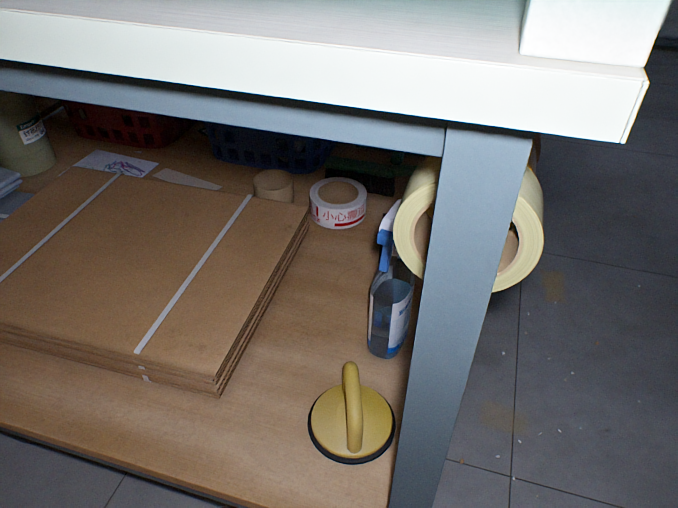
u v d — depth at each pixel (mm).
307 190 1121
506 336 1074
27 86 323
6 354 785
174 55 235
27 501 817
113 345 716
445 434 412
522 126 209
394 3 257
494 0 262
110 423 699
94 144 1269
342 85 221
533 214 356
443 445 422
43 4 254
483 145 251
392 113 263
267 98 279
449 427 404
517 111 206
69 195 989
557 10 190
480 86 204
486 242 286
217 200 978
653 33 186
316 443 673
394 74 211
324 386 744
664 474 854
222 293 792
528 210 356
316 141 1278
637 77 189
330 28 228
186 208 959
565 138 1712
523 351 1045
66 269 831
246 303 777
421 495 485
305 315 847
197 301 778
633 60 193
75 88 313
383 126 269
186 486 650
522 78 198
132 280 813
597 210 1409
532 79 197
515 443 894
